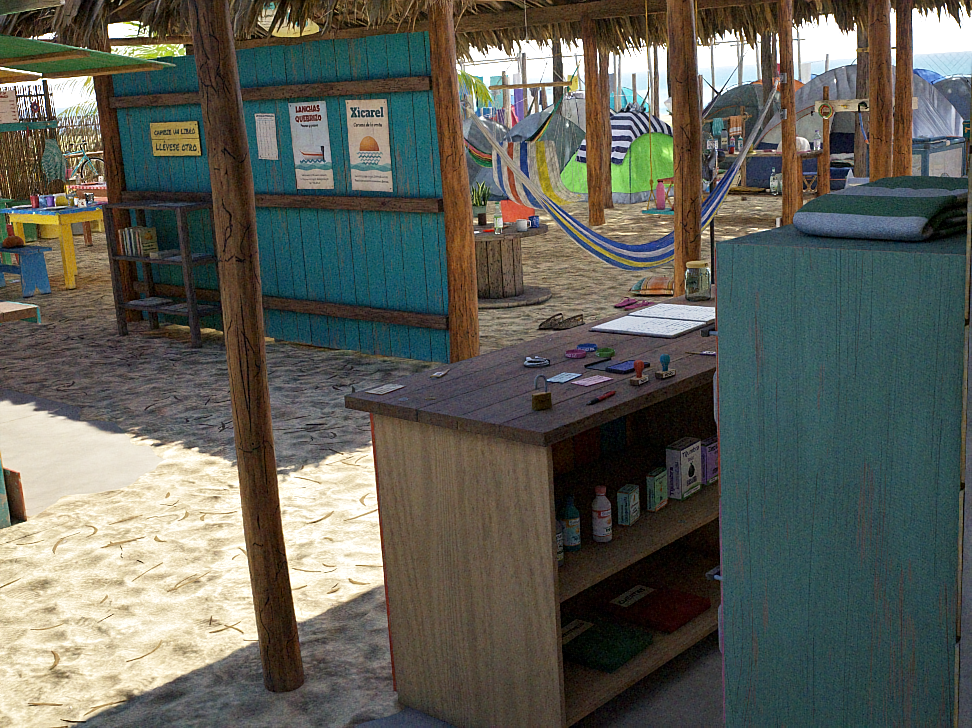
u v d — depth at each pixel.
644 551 3.286
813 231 1.914
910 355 1.757
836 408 1.854
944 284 1.702
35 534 5.094
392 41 7.250
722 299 1.948
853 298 1.798
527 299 9.507
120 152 9.425
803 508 1.929
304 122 7.925
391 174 7.488
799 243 1.869
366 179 7.647
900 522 1.823
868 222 1.851
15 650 4.003
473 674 3.261
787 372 1.897
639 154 16.732
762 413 1.943
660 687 3.498
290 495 5.380
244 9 6.905
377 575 4.438
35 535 5.082
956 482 1.751
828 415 1.865
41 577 4.616
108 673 3.806
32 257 11.439
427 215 7.360
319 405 6.877
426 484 3.227
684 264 4.930
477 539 3.140
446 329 7.387
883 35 5.986
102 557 4.773
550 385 3.283
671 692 3.466
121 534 5.029
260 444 3.435
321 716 3.451
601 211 13.968
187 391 7.393
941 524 1.780
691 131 4.822
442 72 6.920
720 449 2.011
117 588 4.462
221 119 3.224
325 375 7.579
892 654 1.878
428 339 7.580
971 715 1.734
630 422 4.200
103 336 9.328
